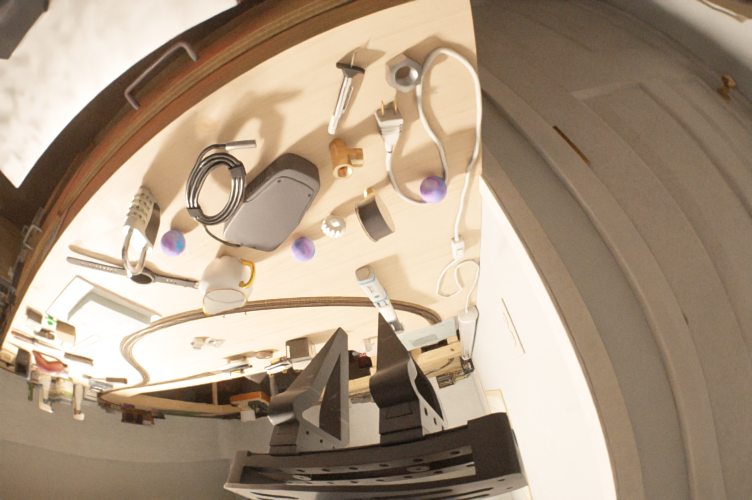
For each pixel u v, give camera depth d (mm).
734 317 154
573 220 303
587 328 238
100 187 233
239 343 726
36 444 748
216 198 304
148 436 2036
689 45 337
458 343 1823
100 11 119
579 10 592
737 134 226
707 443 104
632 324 224
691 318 192
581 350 231
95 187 251
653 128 320
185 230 331
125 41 163
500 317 574
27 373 485
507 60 506
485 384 1421
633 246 248
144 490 1588
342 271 511
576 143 354
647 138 318
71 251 284
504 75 481
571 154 333
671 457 131
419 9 183
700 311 188
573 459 276
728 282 180
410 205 399
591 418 206
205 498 2234
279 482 128
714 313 175
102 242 297
